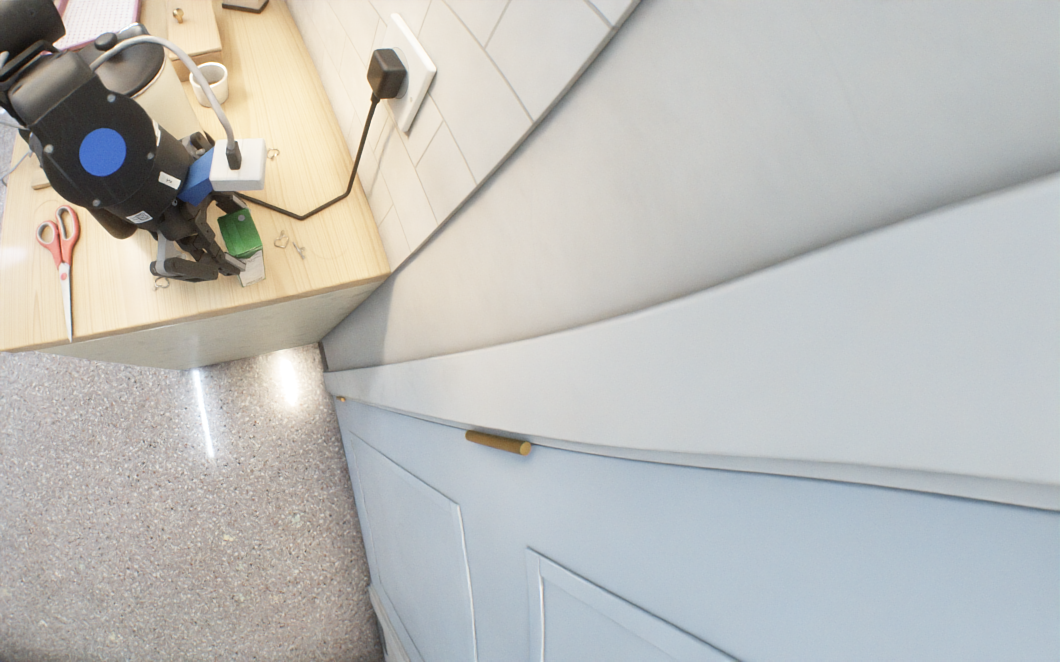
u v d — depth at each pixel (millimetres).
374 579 952
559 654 137
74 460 1182
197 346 733
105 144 147
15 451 1183
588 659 107
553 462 192
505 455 254
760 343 51
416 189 333
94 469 1173
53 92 121
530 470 218
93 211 322
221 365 1298
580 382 152
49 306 445
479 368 263
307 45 574
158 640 938
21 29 129
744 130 52
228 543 1087
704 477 74
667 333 95
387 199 412
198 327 527
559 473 184
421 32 243
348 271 452
